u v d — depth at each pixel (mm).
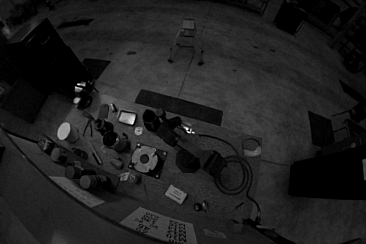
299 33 3682
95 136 1017
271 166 1691
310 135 1877
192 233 443
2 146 198
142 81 2341
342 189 677
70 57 1566
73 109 1130
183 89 2261
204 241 387
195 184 874
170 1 4158
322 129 1916
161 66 2500
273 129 1946
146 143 1001
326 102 2221
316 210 1289
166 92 2234
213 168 524
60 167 603
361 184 489
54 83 1642
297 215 1316
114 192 640
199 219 654
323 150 1545
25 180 180
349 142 1056
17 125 1939
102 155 952
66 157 700
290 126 1964
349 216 1056
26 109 1767
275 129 1945
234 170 910
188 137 1023
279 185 1558
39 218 150
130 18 3526
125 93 2233
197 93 2227
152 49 2740
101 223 166
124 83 2329
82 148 969
